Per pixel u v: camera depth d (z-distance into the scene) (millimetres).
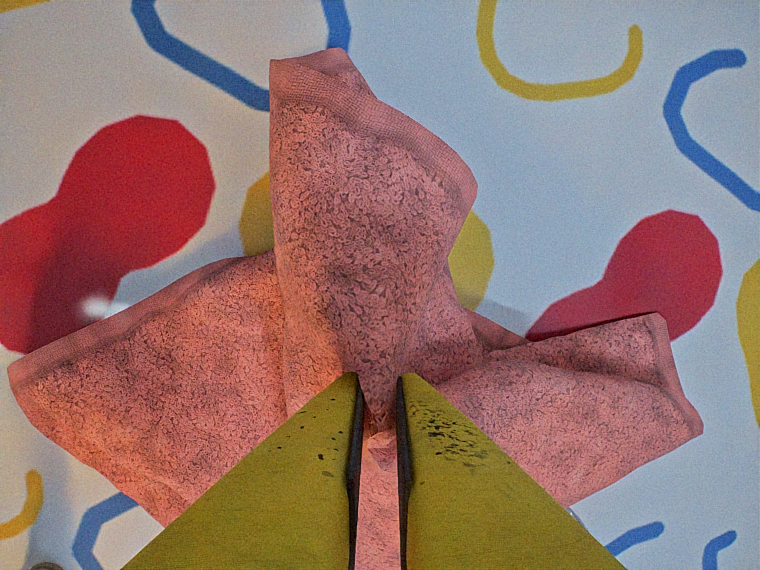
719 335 253
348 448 109
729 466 261
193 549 73
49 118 211
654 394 215
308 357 158
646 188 242
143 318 212
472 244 235
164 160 218
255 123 221
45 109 211
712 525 263
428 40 226
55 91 211
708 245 248
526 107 233
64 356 196
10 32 206
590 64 234
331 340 142
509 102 232
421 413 121
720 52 241
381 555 183
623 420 200
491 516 82
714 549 265
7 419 220
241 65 218
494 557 73
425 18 225
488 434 166
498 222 236
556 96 234
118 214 218
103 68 212
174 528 78
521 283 239
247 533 77
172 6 213
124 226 219
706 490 260
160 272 222
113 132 215
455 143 231
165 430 200
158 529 231
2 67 207
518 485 91
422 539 81
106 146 215
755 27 242
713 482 260
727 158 246
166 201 220
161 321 213
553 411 185
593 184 239
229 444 203
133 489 217
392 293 139
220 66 217
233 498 86
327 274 140
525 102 232
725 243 249
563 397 187
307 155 146
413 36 225
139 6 211
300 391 163
